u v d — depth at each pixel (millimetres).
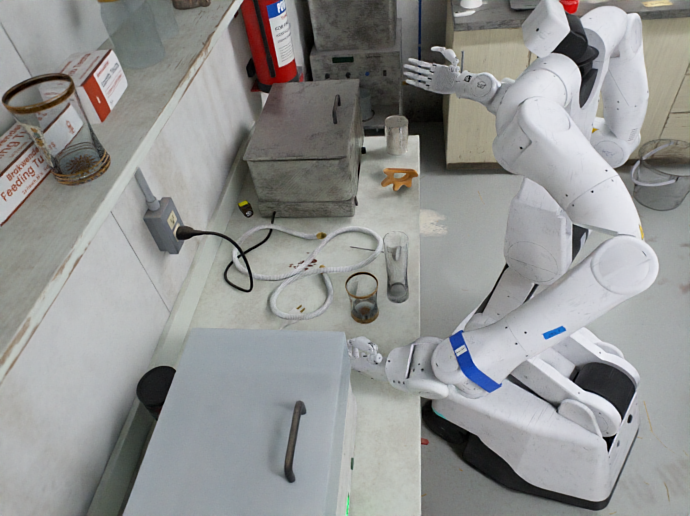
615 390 1439
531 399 1535
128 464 1005
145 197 1070
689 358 1977
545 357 1609
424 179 2925
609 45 980
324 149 1352
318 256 1398
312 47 2611
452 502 1705
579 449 1453
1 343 459
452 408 1603
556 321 769
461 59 2353
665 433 1789
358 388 1104
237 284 1357
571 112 931
